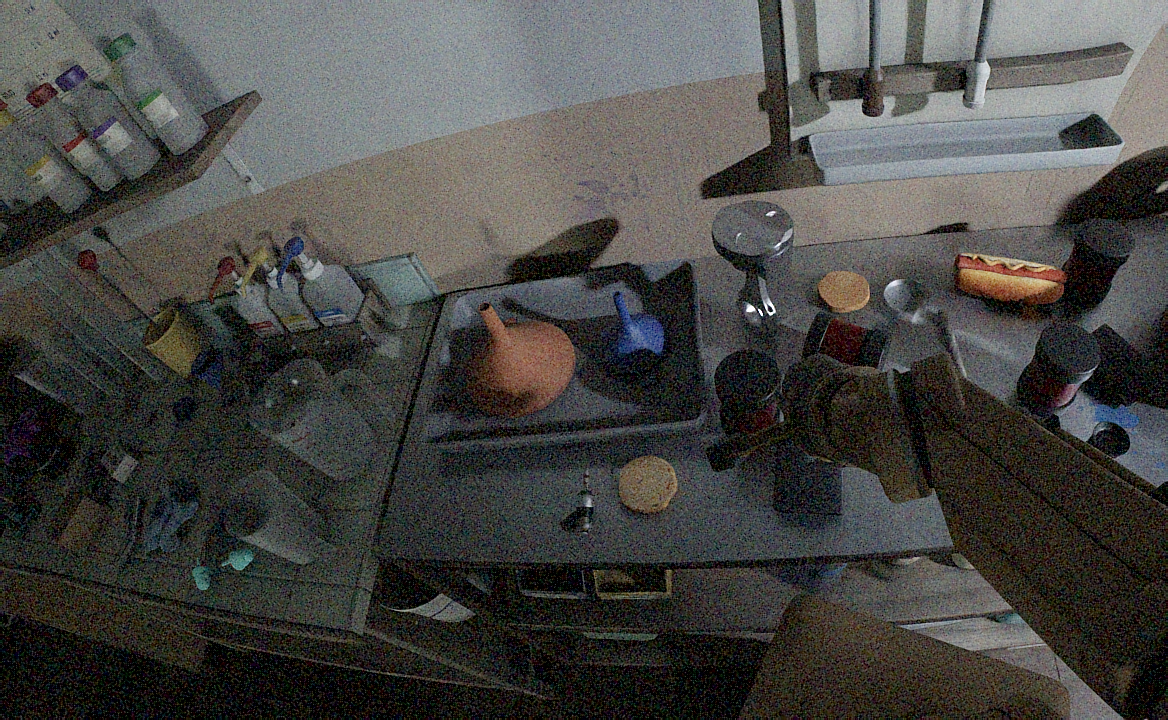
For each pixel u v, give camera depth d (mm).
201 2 574
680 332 779
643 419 719
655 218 815
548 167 761
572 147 732
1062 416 554
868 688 443
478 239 881
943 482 200
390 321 990
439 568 808
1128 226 654
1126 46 480
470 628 1314
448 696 1436
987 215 721
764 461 645
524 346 764
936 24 515
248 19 596
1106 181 633
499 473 739
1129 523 140
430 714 1419
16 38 609
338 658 1355
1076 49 500
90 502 916
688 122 684
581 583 1003
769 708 462
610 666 1375
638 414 726
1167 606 117
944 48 534
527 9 584
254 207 854
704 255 862
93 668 1791
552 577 1003
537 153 744
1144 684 119
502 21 598
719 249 620
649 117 684
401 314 991
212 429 979
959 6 493
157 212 870
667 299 818
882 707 429
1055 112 561
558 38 611
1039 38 500
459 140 736
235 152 762
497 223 851
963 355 637
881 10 483
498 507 711
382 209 845
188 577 801
